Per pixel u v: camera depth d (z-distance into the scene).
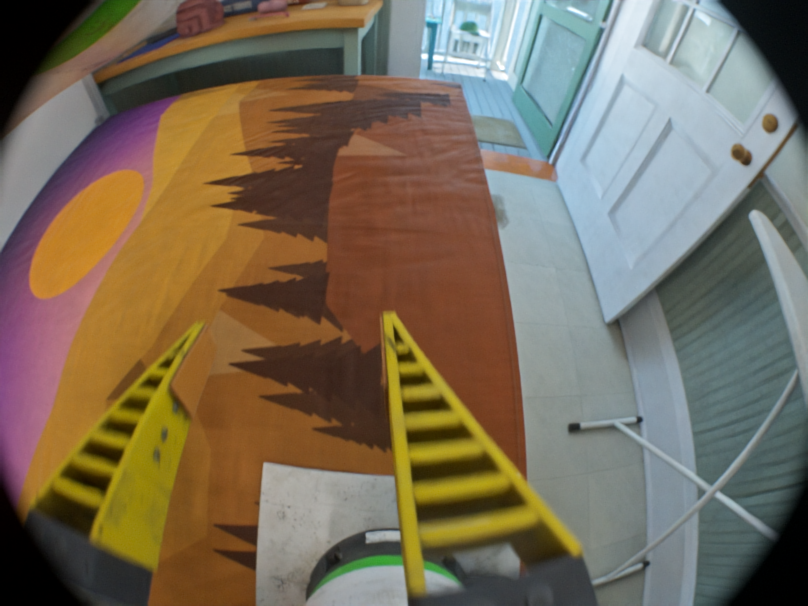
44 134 0.442
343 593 0.125
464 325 0.376
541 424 1.030
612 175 1.180
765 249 0.367
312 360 0.341
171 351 0.081
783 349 0.445
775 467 0.386
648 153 0.907
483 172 0.528
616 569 0.691
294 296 0.379
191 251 0.403
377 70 1.217
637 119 0.943
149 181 0.485
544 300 1.288
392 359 0.082
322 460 0.290
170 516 0.235
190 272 0.385
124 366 0.309
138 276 0.376
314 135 0.557
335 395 0.325
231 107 0.632
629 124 1.001
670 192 0.832
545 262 1.393
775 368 0.467
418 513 0.055
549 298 1.296
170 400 0.070
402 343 0.090
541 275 1.353
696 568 0.516
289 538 0.240
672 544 0.665
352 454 0.296
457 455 0.058
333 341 0.354
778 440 0.404
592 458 0.967
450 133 0.589
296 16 0.655
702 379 0.765
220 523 0.243
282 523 0.247
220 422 0.296
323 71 1.211
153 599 0.177
